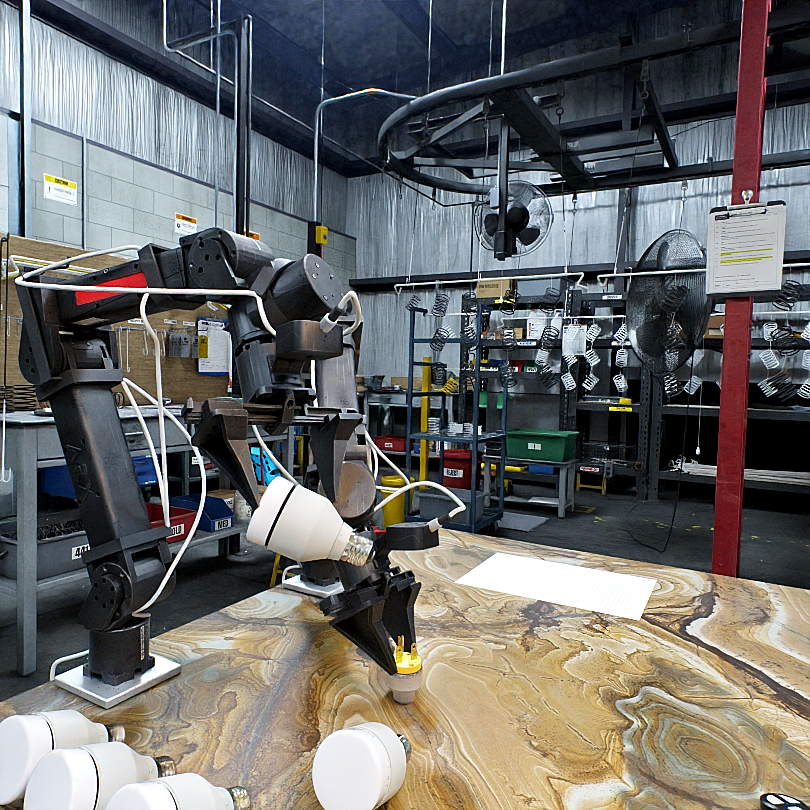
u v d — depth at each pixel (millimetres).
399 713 639
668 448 6155
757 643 838
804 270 5742
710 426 5943
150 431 2544
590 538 4226
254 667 729
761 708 671
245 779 531
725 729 628
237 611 896
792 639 855
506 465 6384
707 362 6154
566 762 566
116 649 664
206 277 580
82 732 513
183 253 629
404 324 7857
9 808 491
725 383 2194
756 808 514
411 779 536
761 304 5912
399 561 1155
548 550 1257
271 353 561
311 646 788
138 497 696
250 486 504
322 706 648
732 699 688
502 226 3857
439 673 726
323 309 554
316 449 593
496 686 700
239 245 580
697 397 5967
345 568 679
